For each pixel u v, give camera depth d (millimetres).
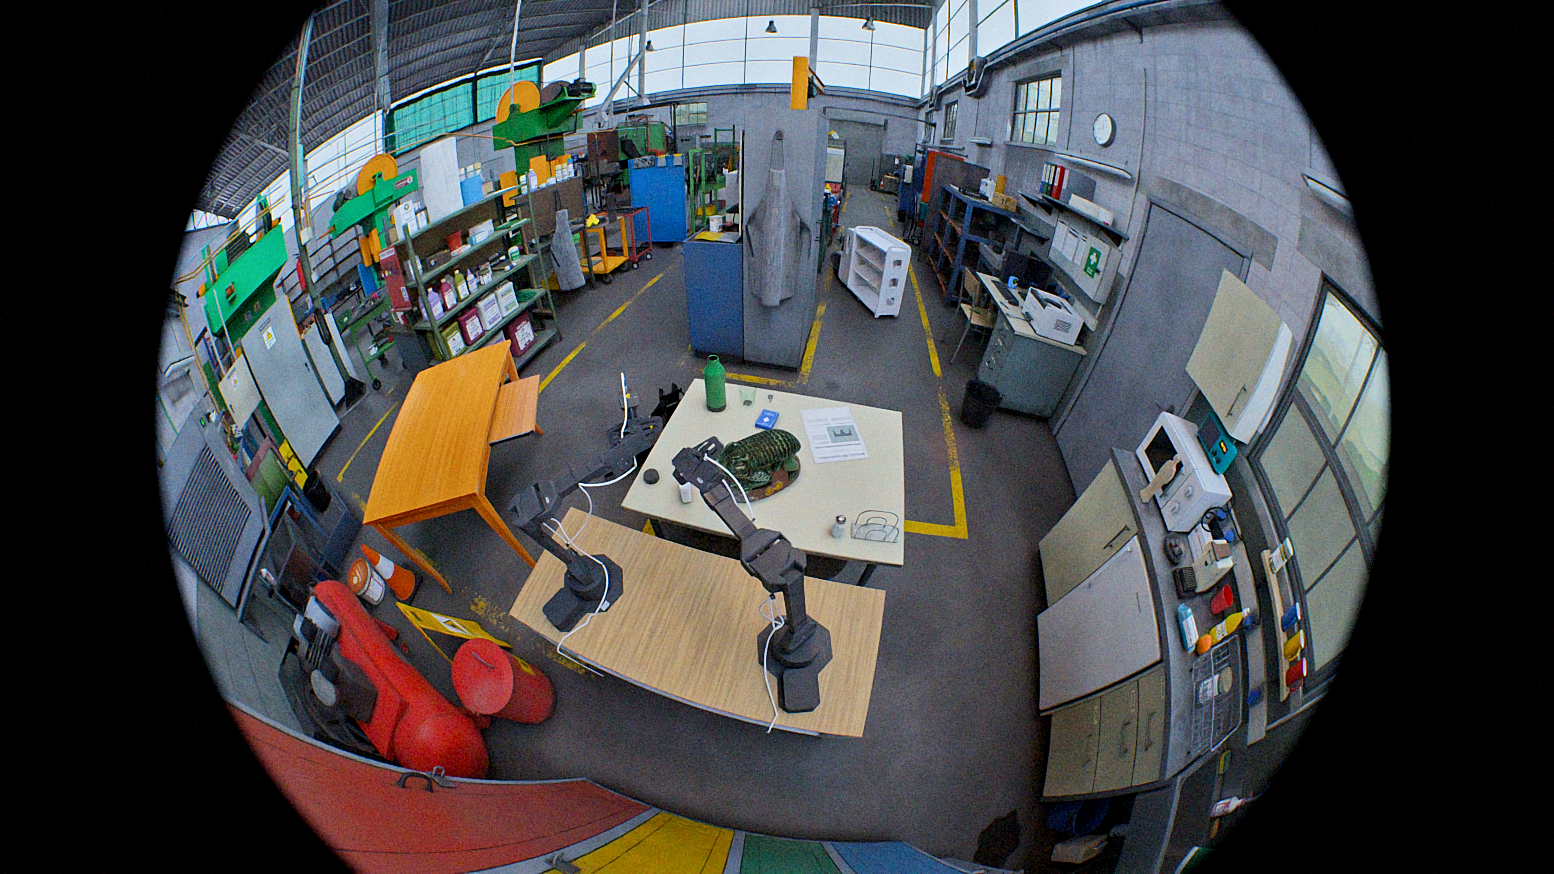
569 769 943
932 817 822
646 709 1246
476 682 860
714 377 1423
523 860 158
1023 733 1058
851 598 1061
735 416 1527
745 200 2177
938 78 6979
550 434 2423
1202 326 932
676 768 1052
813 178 1998
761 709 808
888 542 1126
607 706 1225
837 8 7372
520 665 1063
